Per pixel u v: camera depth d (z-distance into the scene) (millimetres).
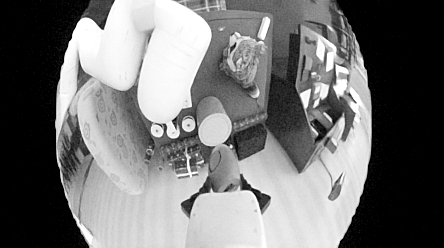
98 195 567
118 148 394
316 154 442
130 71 129
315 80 507
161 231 468
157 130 509
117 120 431
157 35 101
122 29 78
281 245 314
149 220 513
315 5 598
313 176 505
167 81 127
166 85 130
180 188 685
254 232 75
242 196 135
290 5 728
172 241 428
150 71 117
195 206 127
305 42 351
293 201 462
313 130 544
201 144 642
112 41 77
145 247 368
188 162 577
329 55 404
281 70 708
